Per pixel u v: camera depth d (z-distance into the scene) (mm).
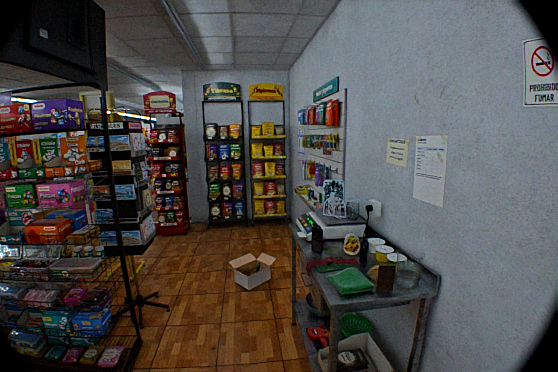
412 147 1255
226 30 2638
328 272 1275
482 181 856
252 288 2662
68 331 1454
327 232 1638
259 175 4377
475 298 883
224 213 4457
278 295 2536
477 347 852
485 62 799
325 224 1678
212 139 4199
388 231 1509
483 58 804
